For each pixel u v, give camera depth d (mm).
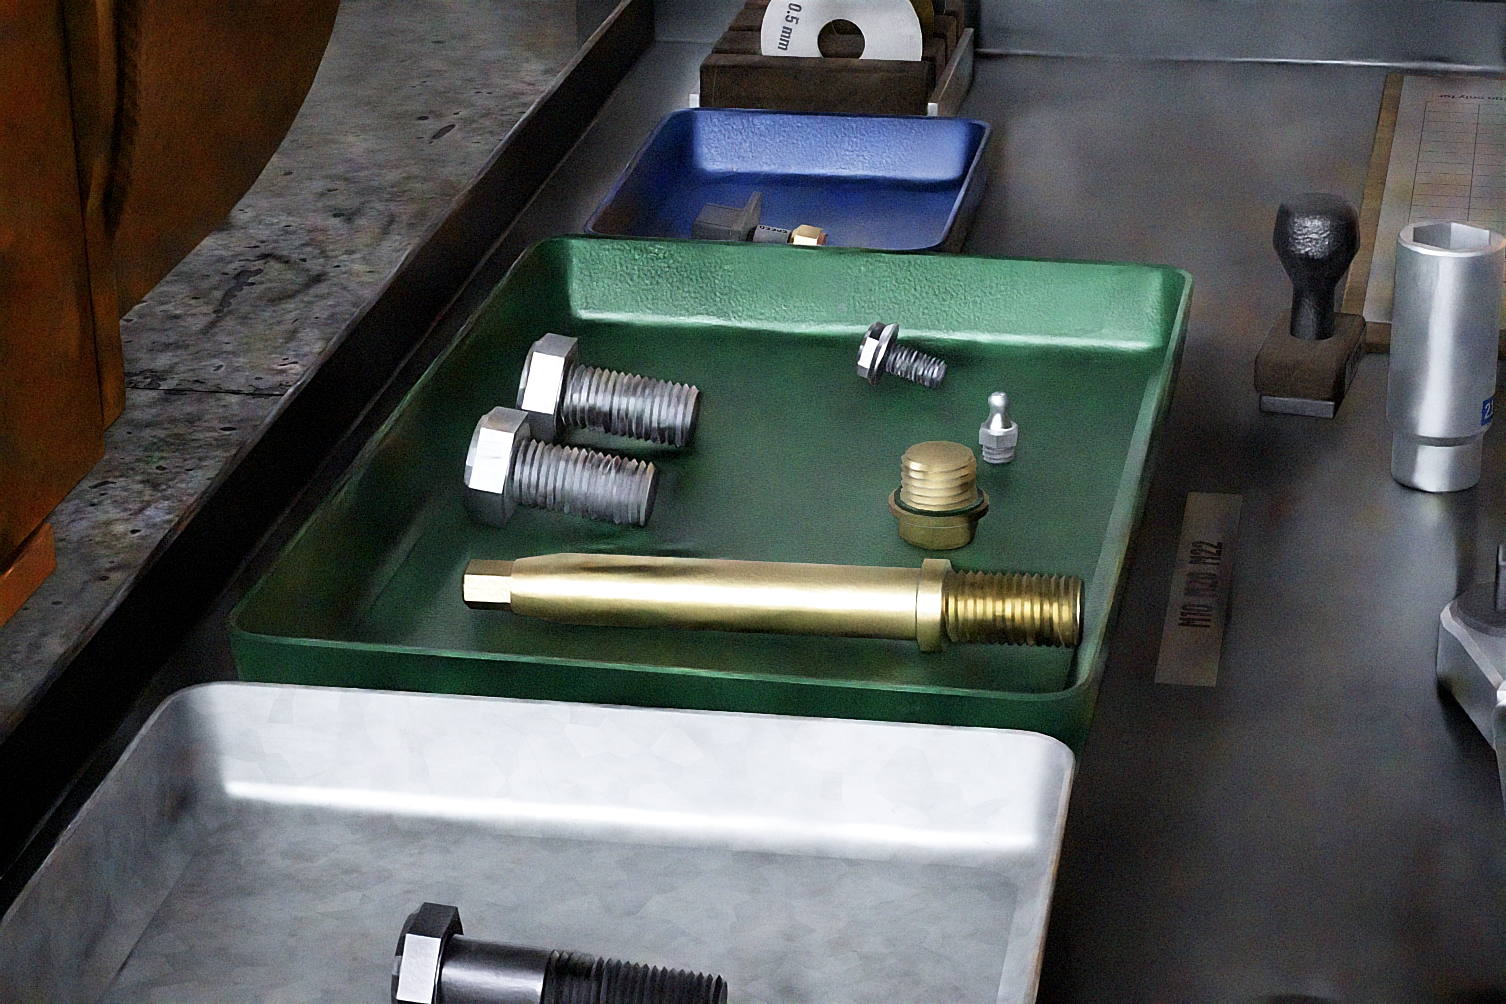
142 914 787
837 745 807
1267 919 786
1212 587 952
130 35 1543
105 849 779
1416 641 921
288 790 834
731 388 1091
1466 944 775
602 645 917
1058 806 791
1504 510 1001
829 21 1333
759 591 908
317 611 921
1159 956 772
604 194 1289
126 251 1661
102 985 759
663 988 727
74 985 754
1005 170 1309
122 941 775
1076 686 820
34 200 1494
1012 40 1457
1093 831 826
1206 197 1275
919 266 1116
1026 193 1283
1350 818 830
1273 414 1074
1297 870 807
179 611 931
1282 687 896
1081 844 820
